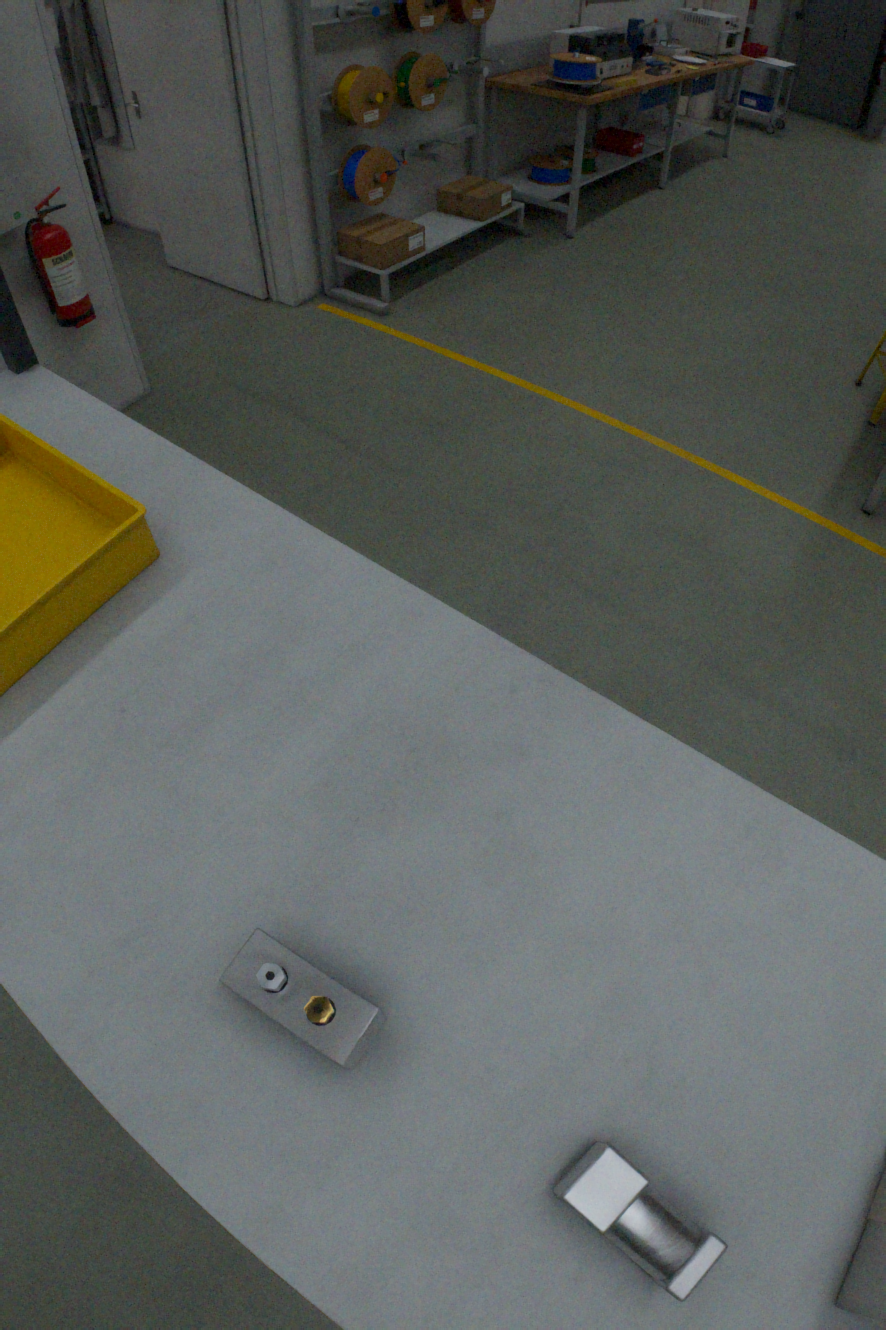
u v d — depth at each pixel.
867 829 1.861
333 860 0.472
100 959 0.418
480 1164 0.355
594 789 0.510
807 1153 0.353
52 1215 1.200
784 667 2.207
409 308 3.545
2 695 0.541
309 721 0.539
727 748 2.026
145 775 0.505
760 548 2.532
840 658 2.233
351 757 0.522
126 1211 1.231
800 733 2.058
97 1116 1.357
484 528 2.554
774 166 5.557
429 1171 0.352
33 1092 1.371
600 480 2.731
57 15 3.305
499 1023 0.408
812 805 1.911
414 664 0.574
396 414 2.963
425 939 0.441
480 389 3.088
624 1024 0.408
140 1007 0.402
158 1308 1.105
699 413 3.035
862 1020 0.403
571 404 3.036
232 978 0.383
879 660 2.230
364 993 0.418
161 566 0.634
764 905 0.455
